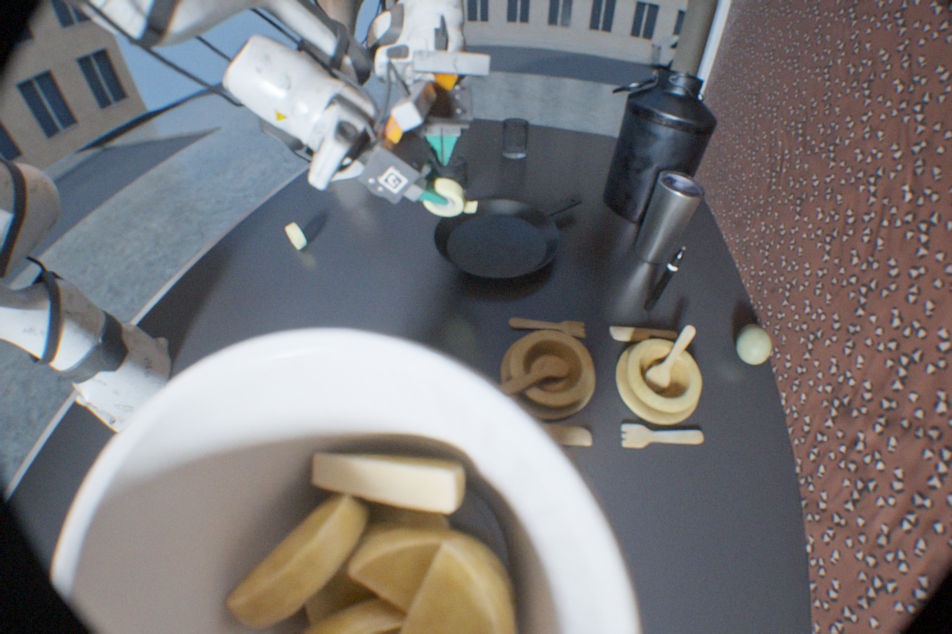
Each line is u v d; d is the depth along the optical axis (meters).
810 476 0.274
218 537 0.143
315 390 0.180
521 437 0.125
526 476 0.137
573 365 0.410
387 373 0.163
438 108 0.367
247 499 0.175
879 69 0.219
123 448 0.096
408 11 0.343
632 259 0.597
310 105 0.268
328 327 0.465
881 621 0.100
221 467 0.154
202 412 0.137
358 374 0.170
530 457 0.121
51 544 0.147
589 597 0.089
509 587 0.174
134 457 0.100
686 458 0.334
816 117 0.358
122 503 0.088
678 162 0.551
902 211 0.211
